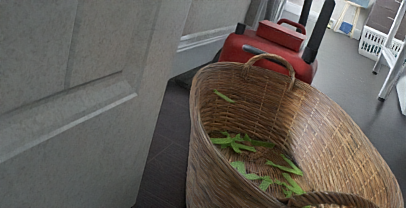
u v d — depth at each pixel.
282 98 0.886
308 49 0.927
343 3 4.811
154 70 0.403
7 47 0.197
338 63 2.408
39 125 0.257
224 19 1.427
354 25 4.547
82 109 0.304
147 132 0.464
